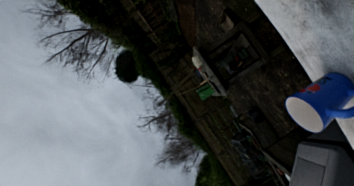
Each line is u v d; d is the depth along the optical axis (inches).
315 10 10.15
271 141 131.61
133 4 155.56
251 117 145.45
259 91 112.22
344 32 9.16
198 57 62.24
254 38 58.43
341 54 10.24
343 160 22.01
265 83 94.67
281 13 13.33
